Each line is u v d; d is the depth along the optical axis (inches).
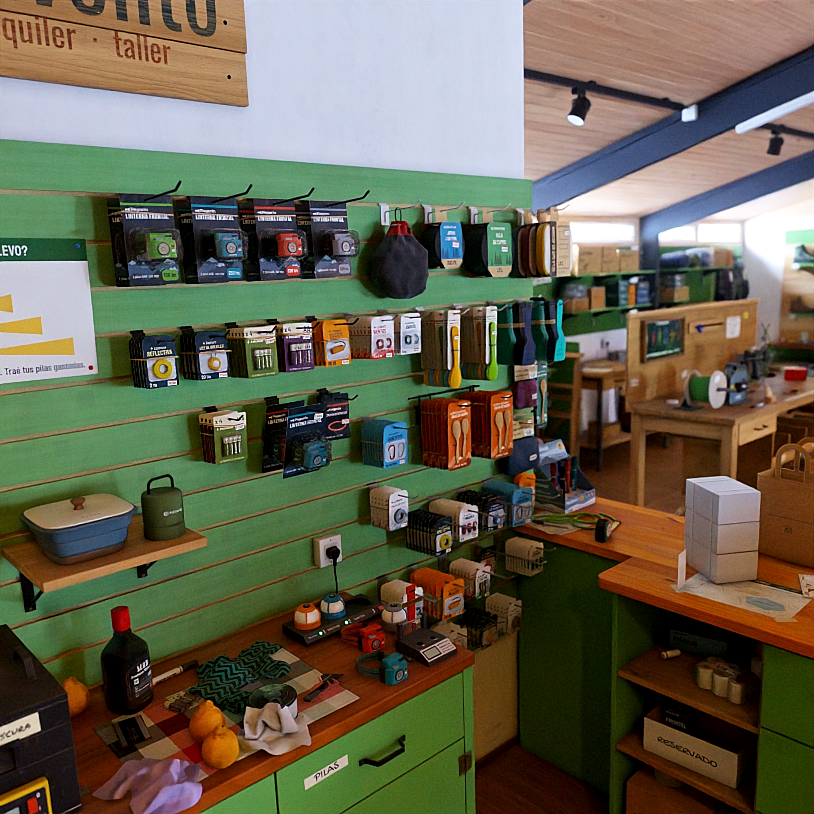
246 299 75.02
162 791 52.39
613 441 268.25
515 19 97.19
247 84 73.34
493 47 95.11
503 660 110.68
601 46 138.21
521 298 103.32
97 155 64.05
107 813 52.61
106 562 58.28
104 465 67.43
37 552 60.96
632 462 190.37
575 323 278.92
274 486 79.71
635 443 188.92
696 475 202.51
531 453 104.53
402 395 90.40
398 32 84.86
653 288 299.66
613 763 91.04
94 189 64.20
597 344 290.44
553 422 269.81
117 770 57.17
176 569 73.25
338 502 85.72
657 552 93.66
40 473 63.87
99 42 62.99
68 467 65.36
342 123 81.22
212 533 75.43
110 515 58.55
